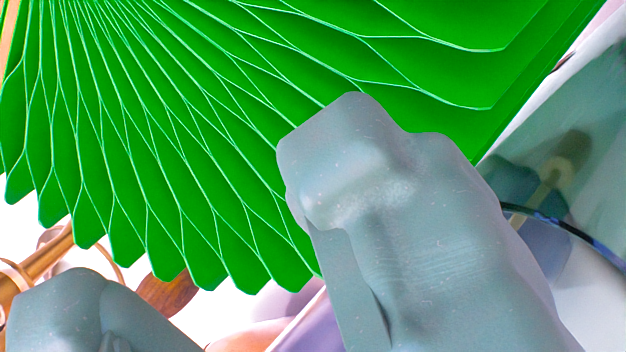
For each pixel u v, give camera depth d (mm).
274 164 259
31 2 266
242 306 752
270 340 641
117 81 265
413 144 141
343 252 134
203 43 249
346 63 231
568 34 275
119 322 155
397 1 218
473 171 144
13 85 291
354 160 135
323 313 486
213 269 292
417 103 235
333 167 136
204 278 289
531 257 135
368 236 133
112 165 282
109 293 156
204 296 767
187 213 275
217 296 760
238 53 242
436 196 133
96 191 292
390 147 136
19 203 824
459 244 126
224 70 247
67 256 805
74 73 278
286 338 481
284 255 275
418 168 138
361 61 233
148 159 280
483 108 219
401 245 130
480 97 221
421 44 229
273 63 237
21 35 278
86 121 282
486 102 220
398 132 142
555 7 256
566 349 111
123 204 286
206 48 249
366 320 124
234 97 247
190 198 277
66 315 151
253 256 285
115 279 801
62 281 155
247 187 264
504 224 131
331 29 239
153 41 255
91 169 290
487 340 114
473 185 133
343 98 142
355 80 228
